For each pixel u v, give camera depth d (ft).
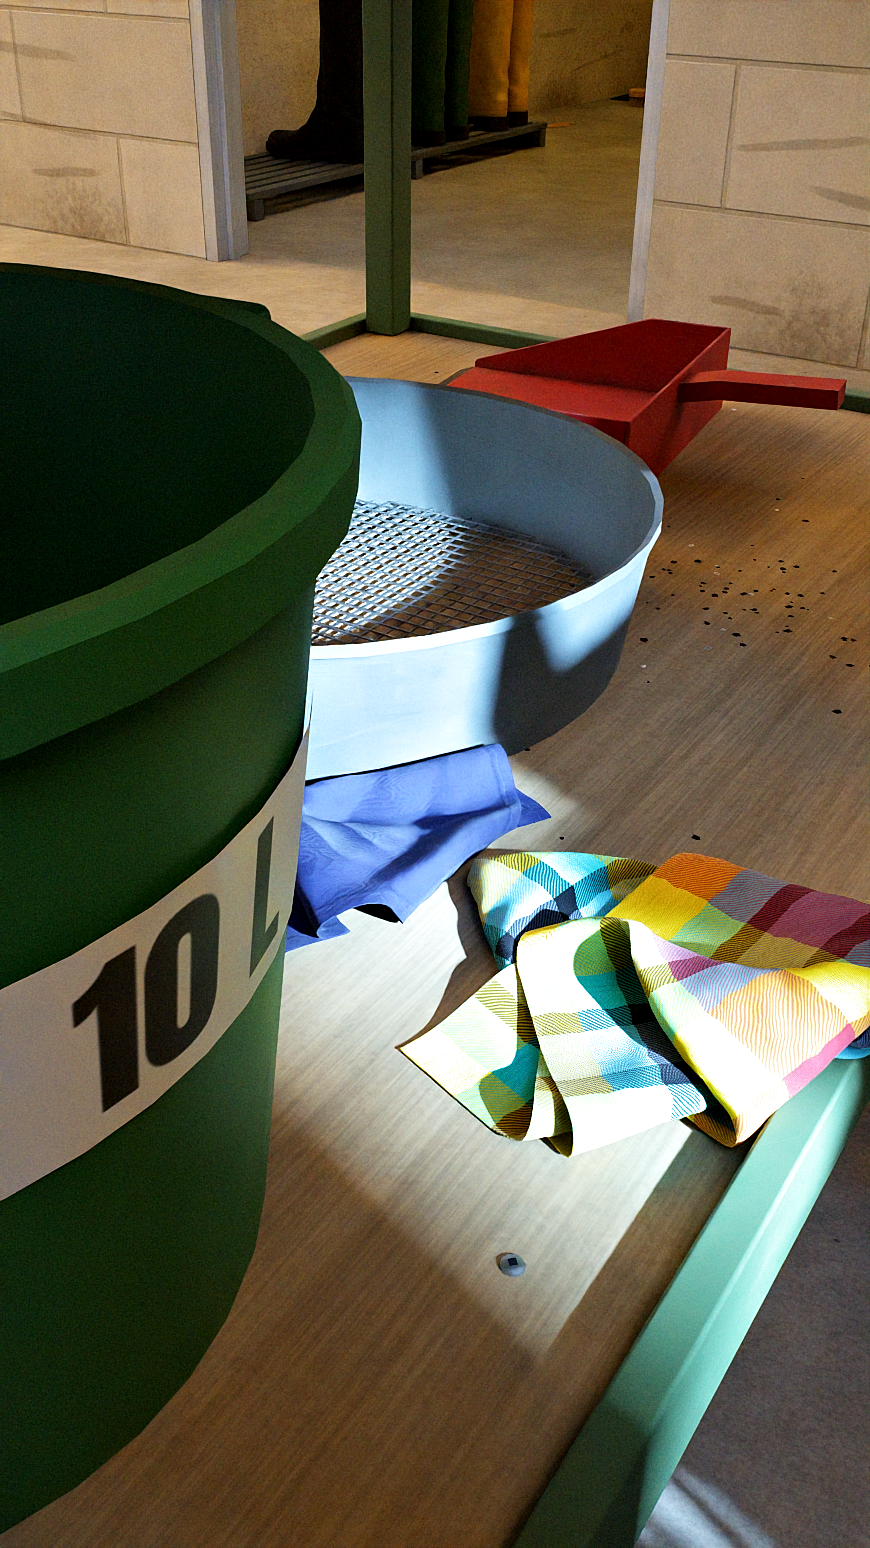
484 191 11.579
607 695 2.379
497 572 2.738
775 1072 1.511
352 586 2.733
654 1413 1.221
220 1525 1.174
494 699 2.106
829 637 2.572
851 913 1.695
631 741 2.252
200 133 8.967
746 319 7.617
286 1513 1.183
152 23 8.798
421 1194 1.471
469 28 12.101
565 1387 1.285
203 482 1.335
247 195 10.326
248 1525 1.174
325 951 1.802
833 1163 1.663
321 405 1.039
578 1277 1.386
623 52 16.679
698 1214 1.453
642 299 7.884
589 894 1.847
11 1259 0.982
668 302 7.808
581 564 2.773
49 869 0.825
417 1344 1.320
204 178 9.101
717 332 3.594
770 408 3.692
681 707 2.347
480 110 12.949
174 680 0.798
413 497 3.025
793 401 3.160
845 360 7.432
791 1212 1.502
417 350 4.108
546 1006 1.662
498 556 2.797
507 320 8.196
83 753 0.802
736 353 7.676
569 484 2.778
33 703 0.724
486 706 2.105
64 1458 1.157
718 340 3.488
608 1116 1.501
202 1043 1.040
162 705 0.842
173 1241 1.139
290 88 12.024
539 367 3.833
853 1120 1.701
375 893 1.772
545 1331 1.334
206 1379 1.287
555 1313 1.351
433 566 2.817
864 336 7.327
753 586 2.755
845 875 1.954
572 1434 1.246
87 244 9.738
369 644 1.936
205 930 0.978
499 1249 1.413
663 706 2.349
